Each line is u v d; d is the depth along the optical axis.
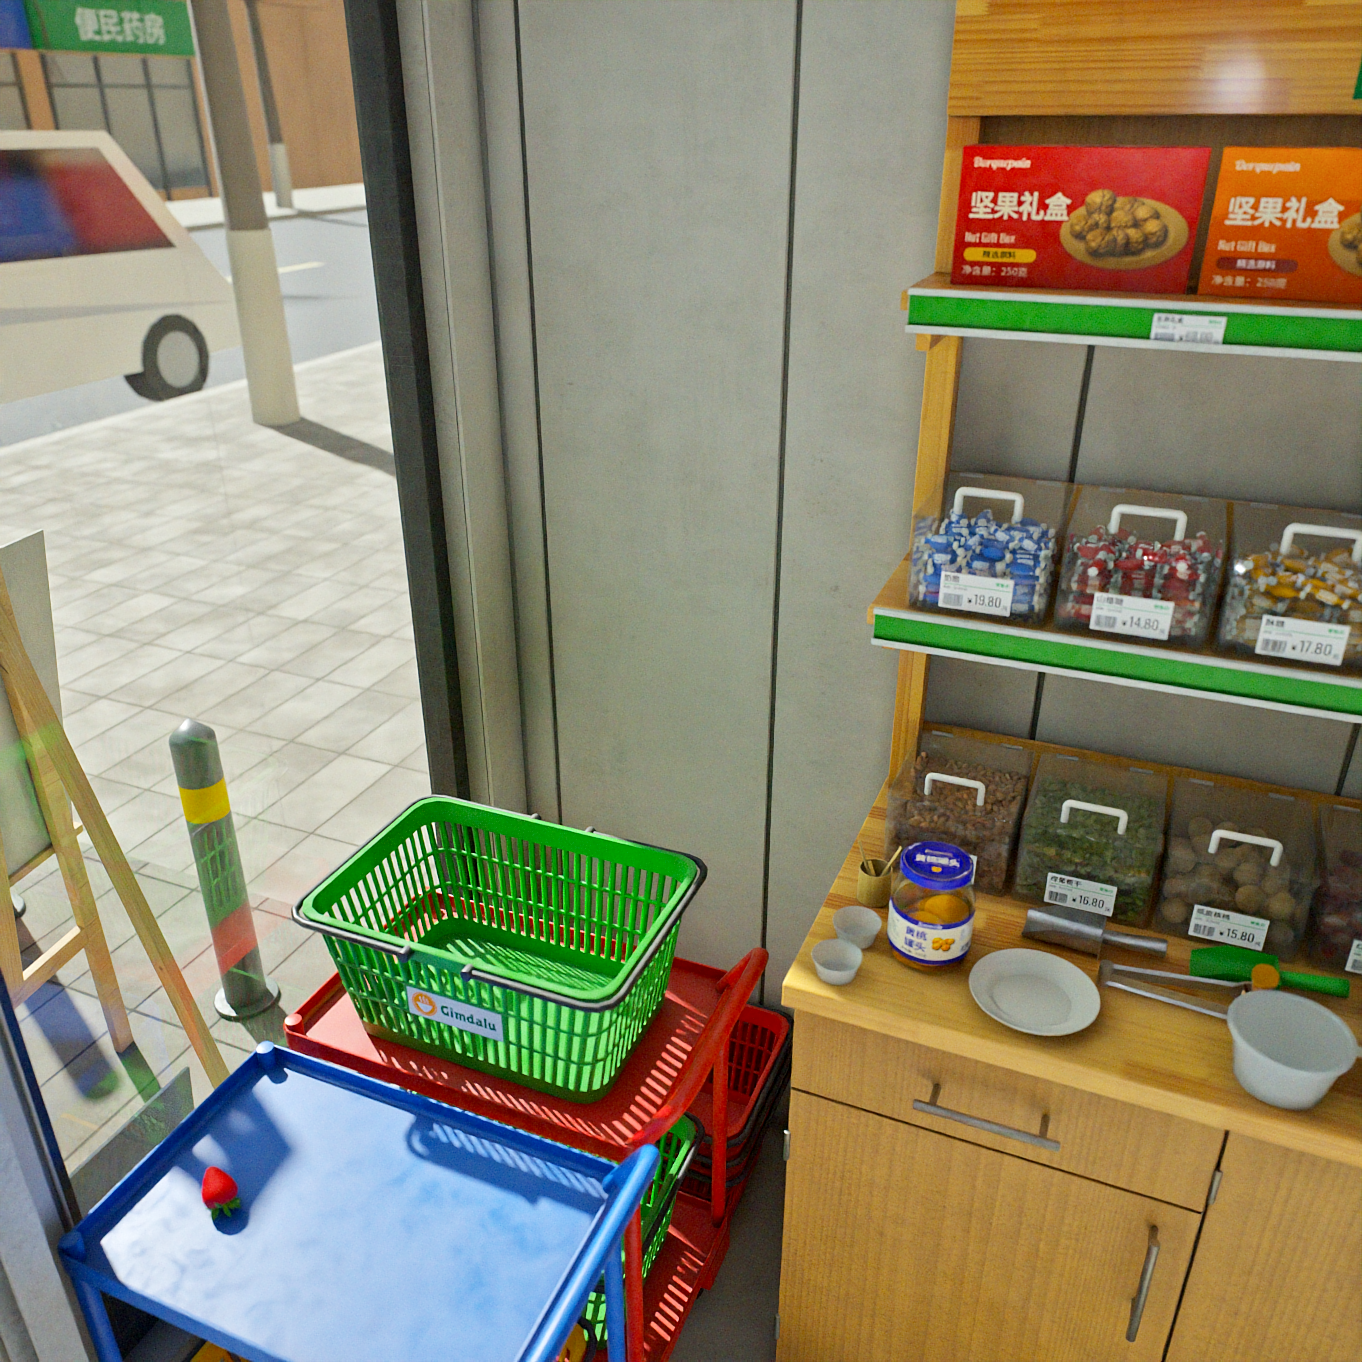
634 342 1.756
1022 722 1.760
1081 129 1.389
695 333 1.713
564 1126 1.442
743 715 1.952
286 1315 1.241
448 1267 1.292
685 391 1.756
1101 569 1.373
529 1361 1.083
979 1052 1.350
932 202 1.514
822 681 1.867
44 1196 1.291
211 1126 1.472
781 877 2.059
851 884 1.606
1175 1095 1.270
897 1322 1.622
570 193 1.700
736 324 1.683
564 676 2.067
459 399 1.779
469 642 1.964
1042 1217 1.441
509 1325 1.230
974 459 1.628
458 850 1.764
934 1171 1.480
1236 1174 1.304
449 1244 1.318
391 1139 1.452
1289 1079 1.283
